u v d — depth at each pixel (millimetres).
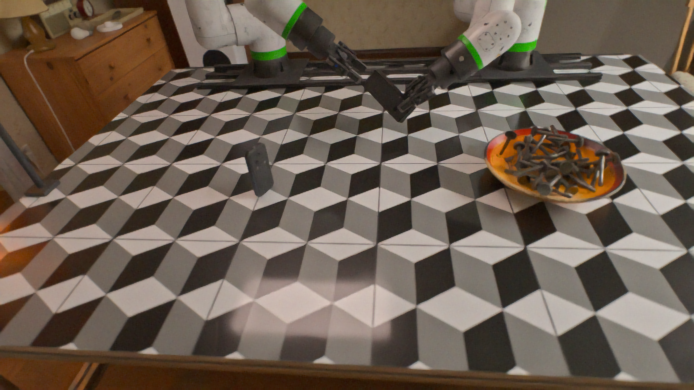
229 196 949
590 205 840
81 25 1992
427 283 707
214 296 716
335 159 1045
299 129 1187
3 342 669
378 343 622
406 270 734
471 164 986
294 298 701
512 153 966
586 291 672
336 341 630
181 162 1084
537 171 923
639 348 588
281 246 805
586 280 690
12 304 732
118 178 1042
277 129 1196
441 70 1011
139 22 2201
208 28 1278
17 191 1998
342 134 1147
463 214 844
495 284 696
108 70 1966
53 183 1022
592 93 1246
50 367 1441
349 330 644
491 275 712
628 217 804
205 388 1341
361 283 717
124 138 1216
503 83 1347
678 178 891
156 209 928
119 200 965
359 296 695
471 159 1004
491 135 1088
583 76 1318
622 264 712
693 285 668
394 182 949
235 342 640
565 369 571
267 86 1446
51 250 841
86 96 1883
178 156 1110
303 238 819
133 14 2245
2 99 1874
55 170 1095
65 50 1825
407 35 3561
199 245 823
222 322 672
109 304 717
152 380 1376
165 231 864
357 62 1085
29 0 1706
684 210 810
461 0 1333
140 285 748
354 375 641
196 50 2383
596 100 1207
